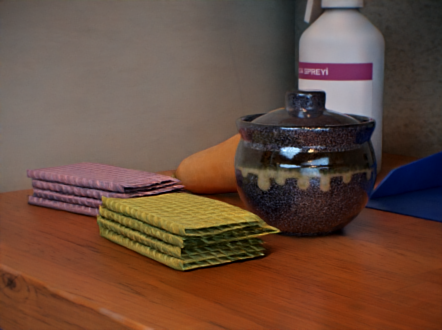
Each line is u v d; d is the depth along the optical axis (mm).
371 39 751
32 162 830
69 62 837
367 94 757
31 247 547
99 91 862
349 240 560
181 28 910
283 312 423
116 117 879
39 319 481
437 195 685
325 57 751
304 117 555
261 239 564
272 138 544
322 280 474
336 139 541
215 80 948
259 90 988
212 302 439
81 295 451
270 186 548
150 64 894
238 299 443
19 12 798
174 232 489
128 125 889
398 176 687
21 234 581
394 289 458
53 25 821
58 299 461
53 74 829
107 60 862
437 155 713
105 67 862
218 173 685
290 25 1002
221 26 942
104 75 863
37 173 663
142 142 903
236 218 508
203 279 478
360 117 592
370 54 752
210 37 935
